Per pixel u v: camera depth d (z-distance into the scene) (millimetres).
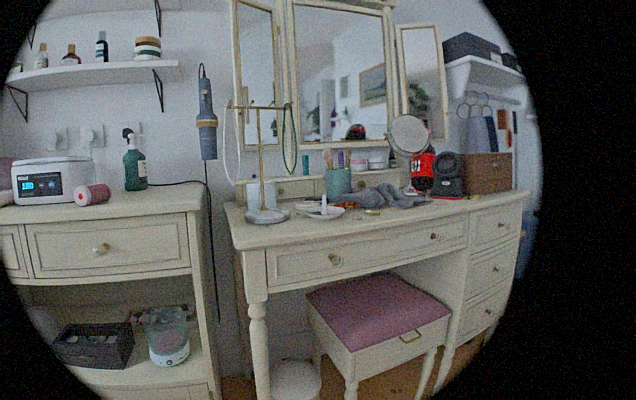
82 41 765
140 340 622
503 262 677
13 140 724
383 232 545
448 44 966
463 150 1190
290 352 995
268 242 461
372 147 1051
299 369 679
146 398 471
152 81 818
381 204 656
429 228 574
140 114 830
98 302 796
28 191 470
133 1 747
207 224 904
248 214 592
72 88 769
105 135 806
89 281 437
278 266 489
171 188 717
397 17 1056
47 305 749
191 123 872
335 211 601
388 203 671
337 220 553
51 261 419
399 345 603
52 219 404
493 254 656
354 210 640
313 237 482
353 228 502
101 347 496
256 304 485
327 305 729
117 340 525
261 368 495
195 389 497
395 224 528
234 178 919
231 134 907
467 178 704
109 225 444
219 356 925
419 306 653
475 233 625
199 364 541
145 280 833
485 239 640
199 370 522
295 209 696
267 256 483
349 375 570
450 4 1141
